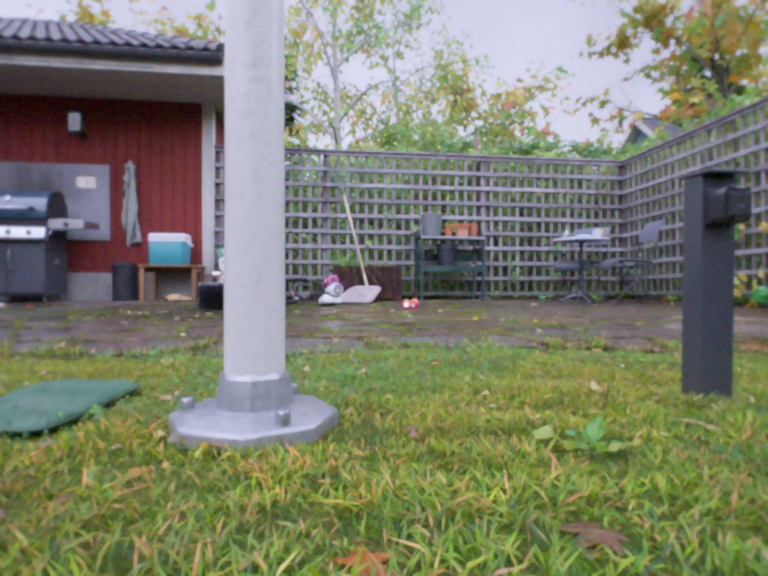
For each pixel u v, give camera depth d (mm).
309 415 923
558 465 732
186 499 659
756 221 4949
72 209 6010
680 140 5927
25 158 5950
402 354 1818
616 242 7041
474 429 919
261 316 920
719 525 594
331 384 1347
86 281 6068
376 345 1990
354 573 443
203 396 1120
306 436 871
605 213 7446
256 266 916
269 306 928
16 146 5934
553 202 7093
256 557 522
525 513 604
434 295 6914
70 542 553
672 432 935
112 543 521
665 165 6239
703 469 748
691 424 1000
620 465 785
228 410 911
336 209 6868
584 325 3078
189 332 2624
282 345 959
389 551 513
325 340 2306
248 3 908
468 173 6744
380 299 6425
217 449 825
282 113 957
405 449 856
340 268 6105
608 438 916
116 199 6104
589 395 1251
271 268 930
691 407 1139
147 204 6143
